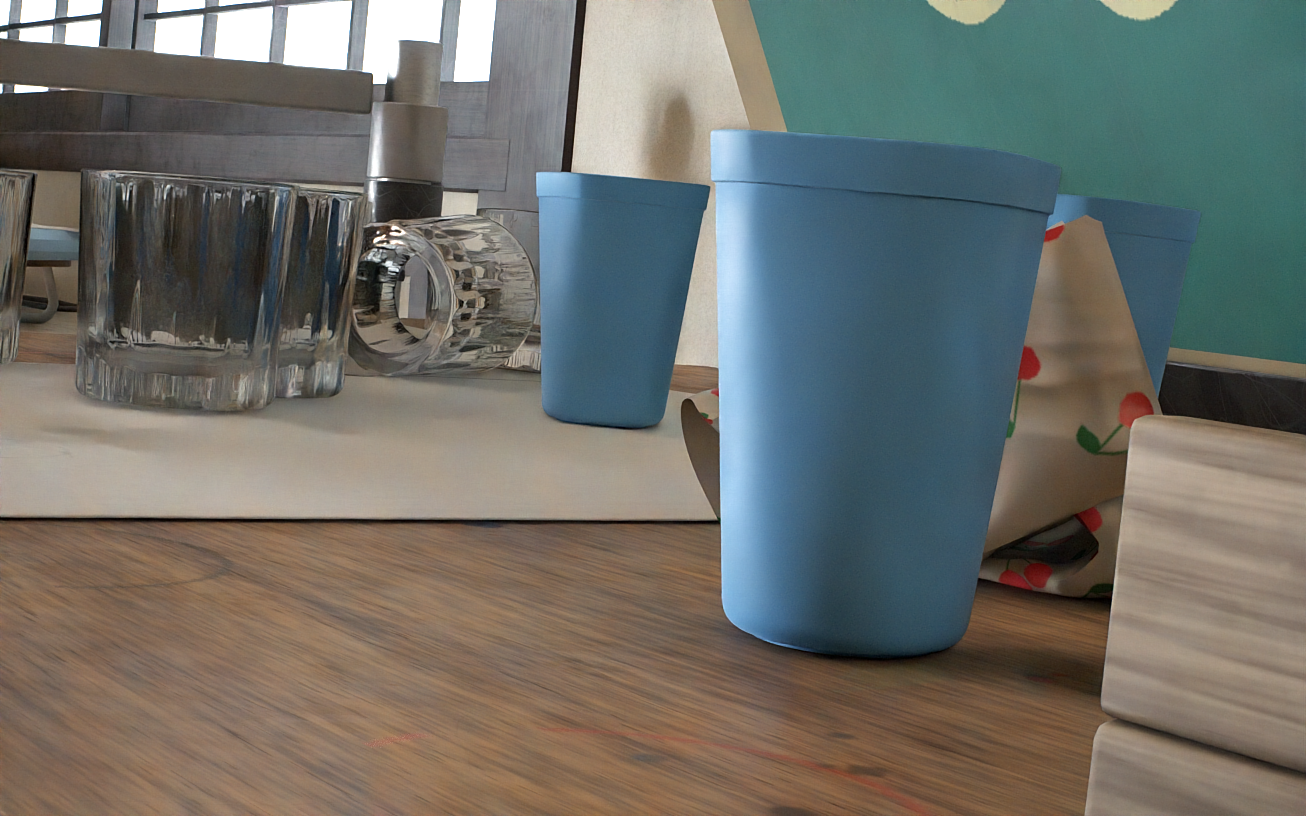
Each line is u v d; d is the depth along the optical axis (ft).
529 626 1.462
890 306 1.387
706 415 1.891
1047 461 1.727
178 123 7.891
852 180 1.382
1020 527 1.744
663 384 2.996
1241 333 3.186
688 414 1.966
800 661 1.423
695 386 4.166
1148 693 0.988
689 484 2.359
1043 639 1.593
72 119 8.457
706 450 1.978
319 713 1.146
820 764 1.133
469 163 5.795
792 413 1.420
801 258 1.405
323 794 0.984
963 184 1.369
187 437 2.373
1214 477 0.960
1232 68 2.972
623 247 2.921
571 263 2.932
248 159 6.887
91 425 2.406
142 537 1.687
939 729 1.248
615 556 1.824
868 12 3.519
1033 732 1.261
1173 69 3.059
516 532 1.915
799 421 1.418
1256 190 3.038
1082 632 1.641
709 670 1.365
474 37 6.374
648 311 2.950
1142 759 0.985
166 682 1.183
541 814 0.987
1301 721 0.918
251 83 5.017
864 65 3.587
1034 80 3.291
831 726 1.231
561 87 5.451
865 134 3.665
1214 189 3.101
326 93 5.070
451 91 6.318
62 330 6.359
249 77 5.014
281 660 1.273
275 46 7.339
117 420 2.487
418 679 1.257
